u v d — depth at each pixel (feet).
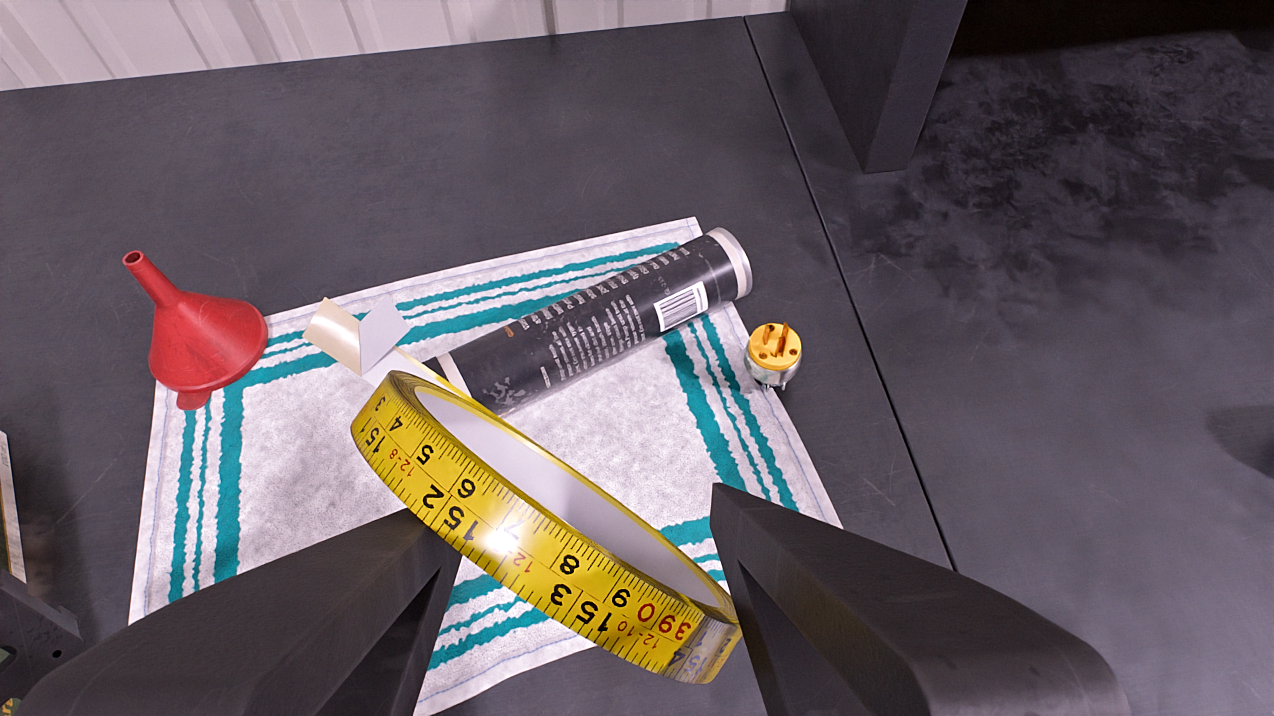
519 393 1.576
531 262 1.937
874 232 1.980
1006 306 1.831
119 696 0.213
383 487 1.585
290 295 1.903
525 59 2.452
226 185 2.141
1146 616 1.408
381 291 1.893
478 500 0.375
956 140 2.179
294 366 1.768
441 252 1.975
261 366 1.769
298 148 2.225
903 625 0.258
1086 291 1.852
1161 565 1.462
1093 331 1.783
